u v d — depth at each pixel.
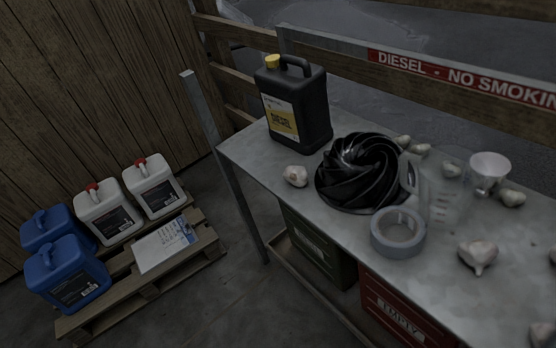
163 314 1.552
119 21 1.661
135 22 1.707
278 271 1.592
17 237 1.806
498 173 0.753
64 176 1.821
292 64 0.878
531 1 0.607
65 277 1.382
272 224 1.810
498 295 0.603
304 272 1.435
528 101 0.622
